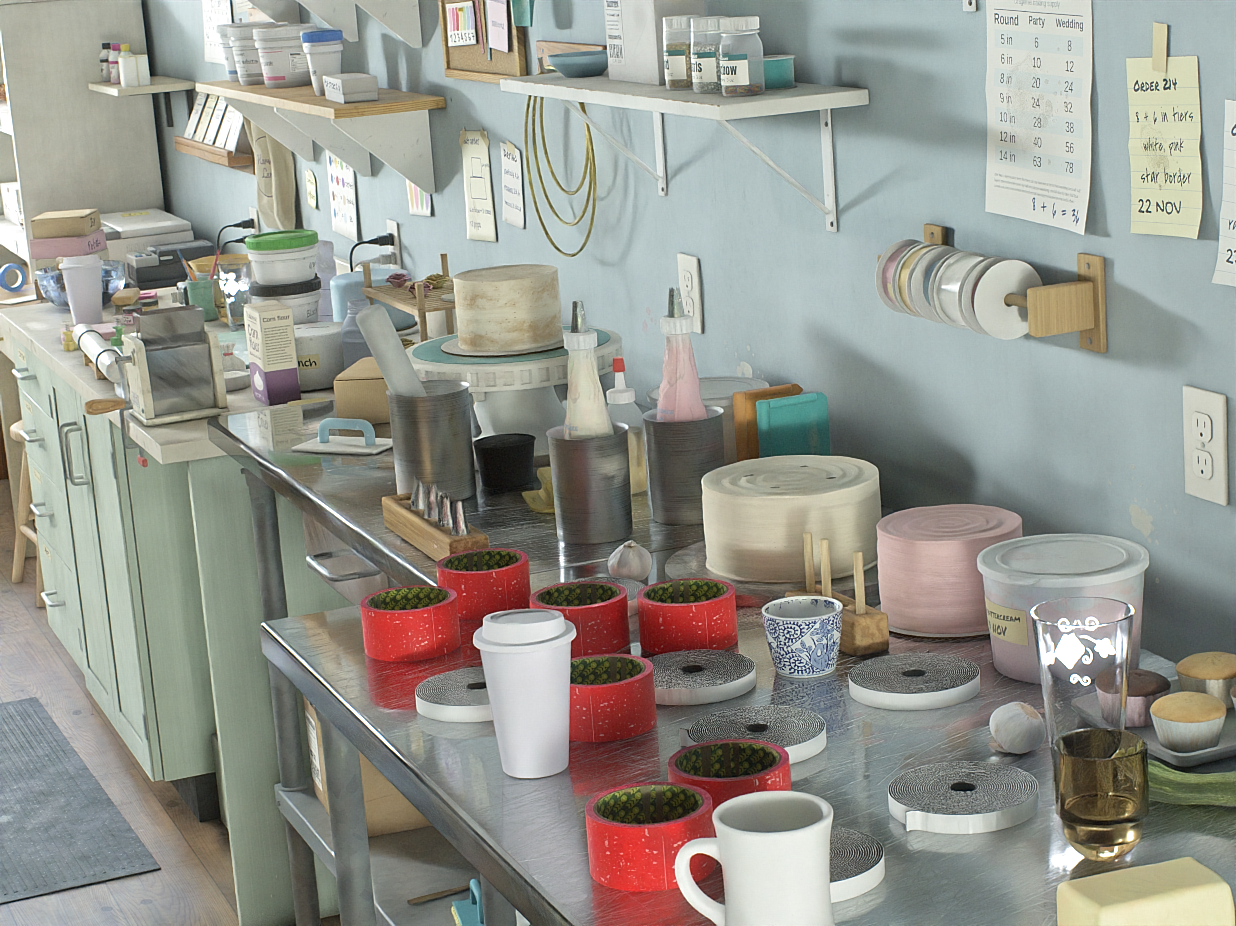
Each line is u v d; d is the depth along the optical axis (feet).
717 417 10.307
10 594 21.836
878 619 8.444
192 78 21.816
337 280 15.562
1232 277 8.019
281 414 13.266
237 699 13.871
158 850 15.539
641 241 12.715
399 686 8.490
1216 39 7.947
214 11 20.562
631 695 7.786
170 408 14.069
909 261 9.436
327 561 11.566
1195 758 7.153
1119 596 7.936
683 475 10.288
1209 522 8.389
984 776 7.093
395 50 16.142
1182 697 7.322
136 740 16.094
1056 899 6.355
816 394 10.512
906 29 9.815
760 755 7.129
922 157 9.850
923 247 9.476
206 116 21.080
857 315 10.584
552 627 7.415
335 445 12.297
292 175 18.980
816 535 9.195
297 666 8.893
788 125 10.927
